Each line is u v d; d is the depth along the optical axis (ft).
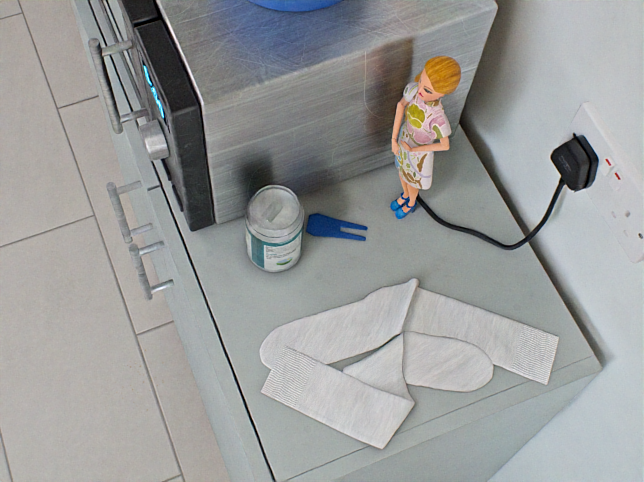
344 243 3.651
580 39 2.961
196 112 2.898
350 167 3.648
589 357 3.455
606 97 2.931
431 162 3.250
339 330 3.477
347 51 2.972
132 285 6.577
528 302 3.549
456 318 3.506
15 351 6.348
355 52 2.973
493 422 3.525
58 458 6.027
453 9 3.054
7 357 6.329
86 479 5.969
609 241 3.211
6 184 6.937
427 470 3.954
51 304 6.505
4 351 6.348
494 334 3.479
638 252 3.004
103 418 6.145
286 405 3.348
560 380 3.412
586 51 2.952
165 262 4.364
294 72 2.934
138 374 6.282
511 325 3.496
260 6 3.051
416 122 3.072
